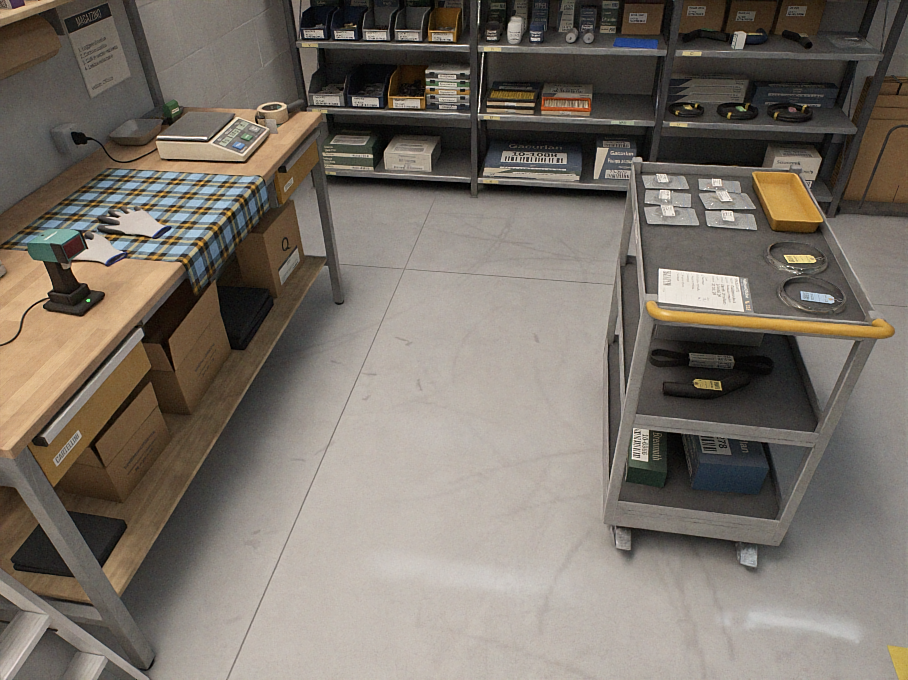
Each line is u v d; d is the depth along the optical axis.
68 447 1.426
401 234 3.665
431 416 2.548
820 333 1.362
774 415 1.729
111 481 1.873
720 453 1.933
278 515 2.203
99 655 1.648
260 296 2.624
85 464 1.849
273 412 2.587
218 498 2.264
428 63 4.010
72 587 1.723
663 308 1.491
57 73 2.169
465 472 2.327
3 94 1.972
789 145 3.743
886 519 2.131
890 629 1.847
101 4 2.333
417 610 1.927
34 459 1.332
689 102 3.753
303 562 2.061
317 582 2.005
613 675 1.768
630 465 1.971
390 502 2.233
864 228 3.589
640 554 2.053
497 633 1.867
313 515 2.199
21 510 1.922
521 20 3.526
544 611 1.914
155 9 2.684
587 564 2.030
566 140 4.151
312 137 2.534
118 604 1.645
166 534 2.155
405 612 1.923
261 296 2.624
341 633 1.878
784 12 3.421
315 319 3.062
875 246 3.441
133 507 1.921
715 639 1.837
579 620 1.890
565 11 3.575
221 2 3.166
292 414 2.576
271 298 2.668
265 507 2.230
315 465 2.369
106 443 1.820
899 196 3.725
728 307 1.532
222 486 2.305
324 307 3.135
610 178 3.866
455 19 3.652
